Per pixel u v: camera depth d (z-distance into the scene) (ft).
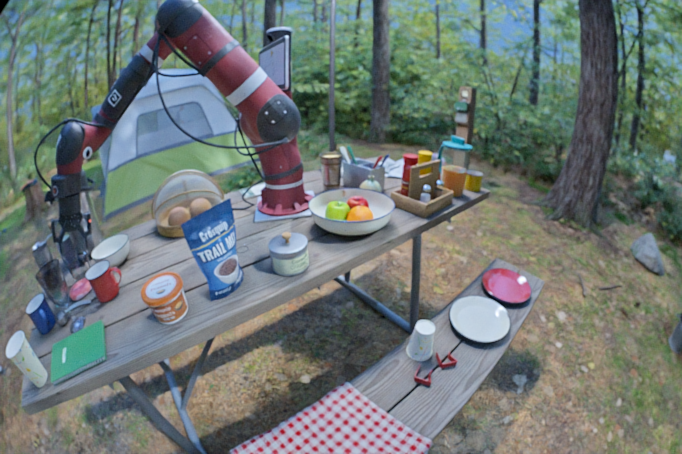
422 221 2.910
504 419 3.046
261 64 2.516
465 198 3.560
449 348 2.673
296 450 1.706
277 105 1.876
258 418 3.130
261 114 1.854
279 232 2.651
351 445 1.782
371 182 3.199
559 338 4.250
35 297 1.068
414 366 2.495
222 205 1.728
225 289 1.785
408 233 2.737
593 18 4.751
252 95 1.723
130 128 9.400
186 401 2.856
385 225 2.811
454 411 2.027
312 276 2.074
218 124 13.204
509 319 2.853
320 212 2.856
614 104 6.031
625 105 8.600
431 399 2.159
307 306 5.230
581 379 3.326
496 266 3.957
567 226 8.628
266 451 1.660
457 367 2.453
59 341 1.036
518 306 3.168
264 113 1.856
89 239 1.999
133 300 1.654
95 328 1.273
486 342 2.616
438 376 2.377
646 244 6.232
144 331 1.418
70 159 1.165
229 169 13.674
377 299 5.450
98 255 1.951
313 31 36.072
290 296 1.984
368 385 2.313
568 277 5.922
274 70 2.289
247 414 3.158
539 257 6.775
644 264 6.064
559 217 9.028
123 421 2.414
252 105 1.779
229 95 1.693
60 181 1.113
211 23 1.288
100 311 1.470
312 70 26.342
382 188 3.625
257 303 1.796
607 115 6.337
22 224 8.713
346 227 2.369
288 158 2.757
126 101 1.560
